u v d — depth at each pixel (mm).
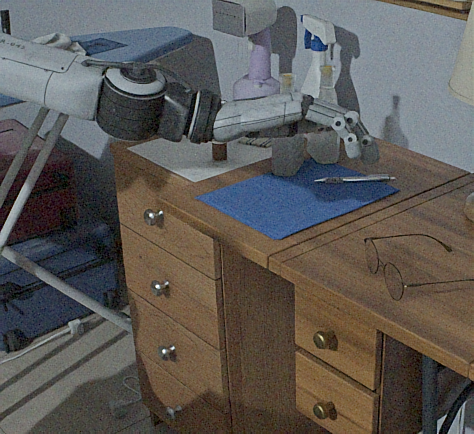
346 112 1029
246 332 1672
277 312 1718
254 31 1673
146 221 1605
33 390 2118
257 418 1792
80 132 2656
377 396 1164
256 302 1662
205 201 1337
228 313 1616
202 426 1801
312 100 1016
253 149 1654
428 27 1546
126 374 2203
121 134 969
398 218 1313
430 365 1188
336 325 1158
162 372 1848
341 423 1229
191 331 1696
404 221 1305
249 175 1440
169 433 2007
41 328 2319
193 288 1626
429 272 1169
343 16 1685
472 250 1230
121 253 2699
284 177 1430
